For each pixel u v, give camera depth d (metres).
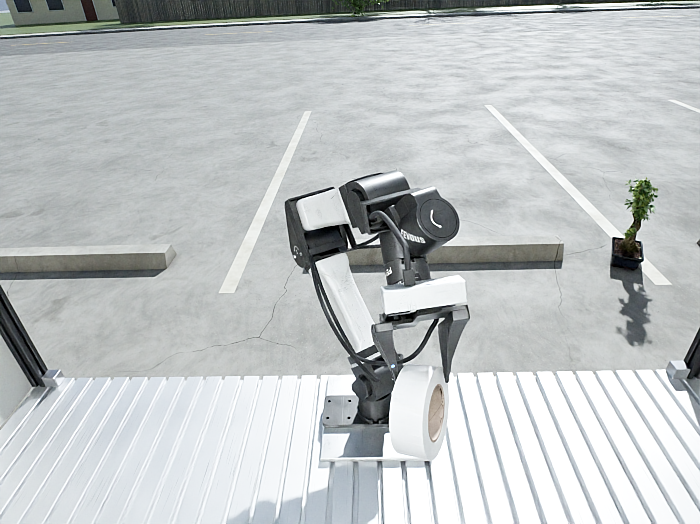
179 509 0.725
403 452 0.556
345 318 0.777
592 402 0.873
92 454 0.818
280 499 0.745
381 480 0.766
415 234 0.511
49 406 0.918
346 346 0.701
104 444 0.835
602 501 0.706
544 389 0.905
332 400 0.877
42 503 0.740
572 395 0.888
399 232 0.486
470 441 0.824
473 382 0.928
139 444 0.832
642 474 0.741
